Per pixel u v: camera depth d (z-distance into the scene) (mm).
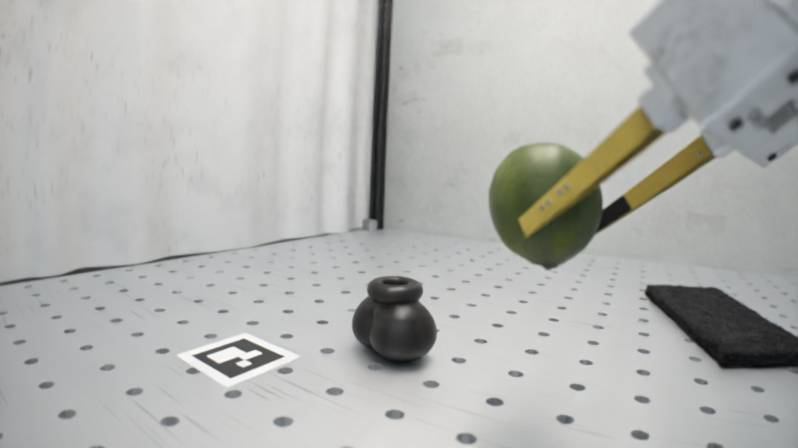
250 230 793
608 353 354
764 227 785
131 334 341
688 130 864
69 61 479
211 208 718
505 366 333
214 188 720
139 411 226
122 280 502
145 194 604
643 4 884
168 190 657
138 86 569
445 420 252
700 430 220
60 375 246
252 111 769
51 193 476
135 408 228
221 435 217
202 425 224
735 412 234
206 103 688
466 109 1151
